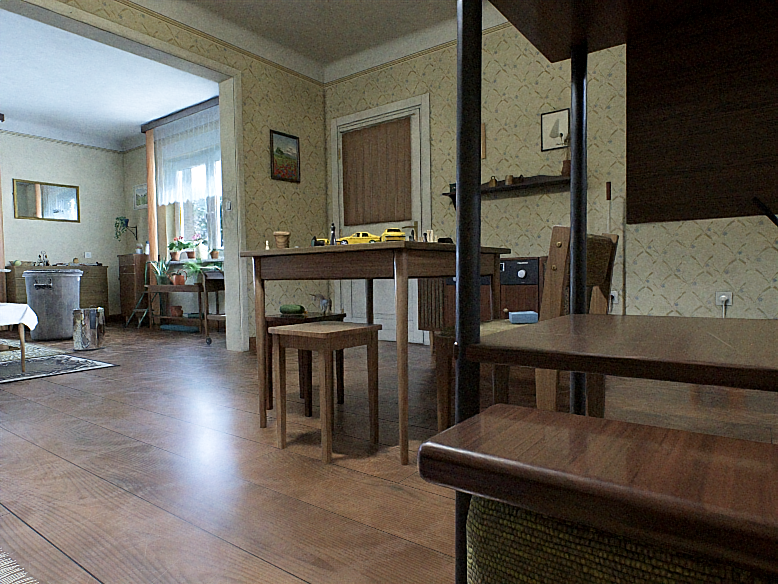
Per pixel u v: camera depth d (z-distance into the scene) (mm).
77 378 3206
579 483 223
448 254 1867
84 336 4437
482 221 4050
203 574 1062
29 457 1786
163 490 1487
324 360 1654
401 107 4463
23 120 6463
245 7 3852
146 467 1671
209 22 3973
